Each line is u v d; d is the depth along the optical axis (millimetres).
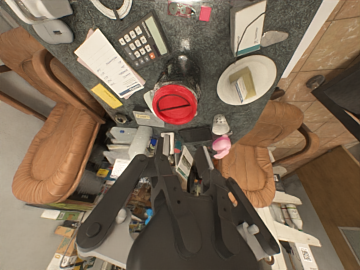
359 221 1464
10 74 908
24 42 662
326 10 460
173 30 324
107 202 62
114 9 294
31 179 791
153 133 758
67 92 694
